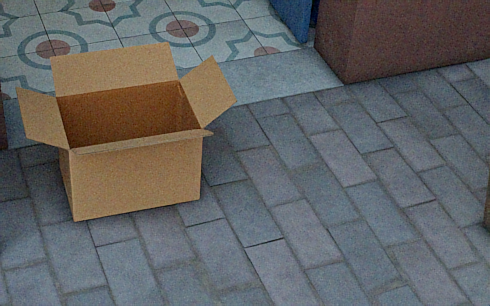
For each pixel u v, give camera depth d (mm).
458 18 2423
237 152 2137
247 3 2704
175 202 1966
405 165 2148
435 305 1797
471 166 2168
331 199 2028
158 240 1879
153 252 1849
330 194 2042
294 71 2429
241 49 2495
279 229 1941
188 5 2665
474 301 1814
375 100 2354
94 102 1954
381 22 2314
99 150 1700
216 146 2146
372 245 1920
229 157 2116
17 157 2052
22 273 1771
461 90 2427
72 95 1921
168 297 1758
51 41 2449
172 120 2066
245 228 1929
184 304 1746
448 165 2167
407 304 1793
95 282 1770
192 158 1902
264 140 2179
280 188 2044
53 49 2422
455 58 2518
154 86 1985
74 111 1950
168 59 2011
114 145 1745
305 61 2473
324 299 1789
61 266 1796
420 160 2168
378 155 2173
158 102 2018
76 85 1928
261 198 2016
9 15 2541
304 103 2316
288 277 1826
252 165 2101
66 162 1858
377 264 1876
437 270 1876
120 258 1827
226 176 2059
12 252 1813
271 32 2581
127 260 1824
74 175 1815
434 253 1921
